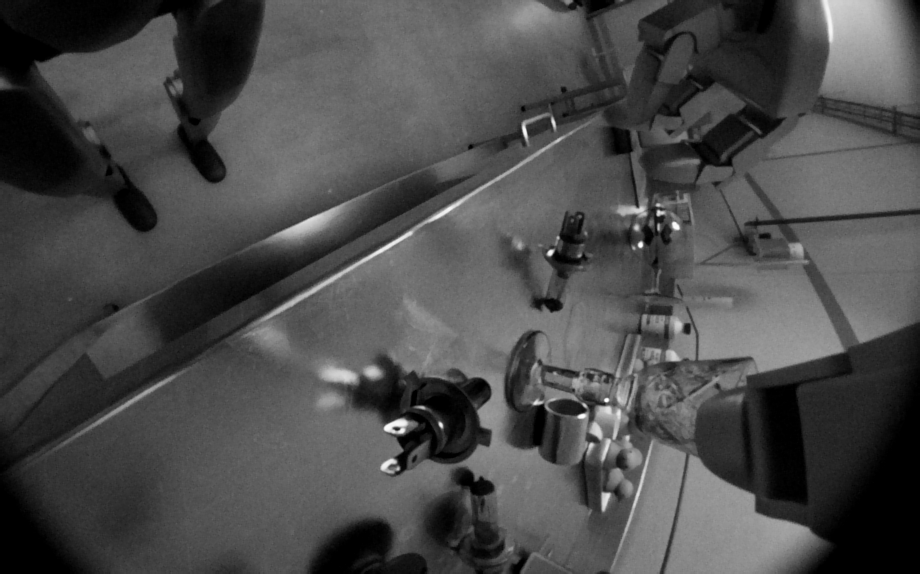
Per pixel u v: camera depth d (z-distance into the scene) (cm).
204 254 69.0
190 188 67.4
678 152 13.3
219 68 27.2
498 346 18.7
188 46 22.8
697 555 26.2
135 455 5.2
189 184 67.2
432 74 141.1
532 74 230.4
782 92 8.9
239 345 8.3
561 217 27.8
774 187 124.7
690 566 25.2
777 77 8.8
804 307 57.7
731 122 11.9
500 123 183.2
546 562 19.3
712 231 118.9
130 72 54.7
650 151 14.2
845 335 42.0
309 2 94.5
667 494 39.4
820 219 78.7
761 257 61.6
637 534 35.0
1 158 10.9
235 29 24.1
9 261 33.1
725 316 73.6
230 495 6.9
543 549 23.7
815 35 6.8
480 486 15.0
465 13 168.3
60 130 15.3
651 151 14.1
